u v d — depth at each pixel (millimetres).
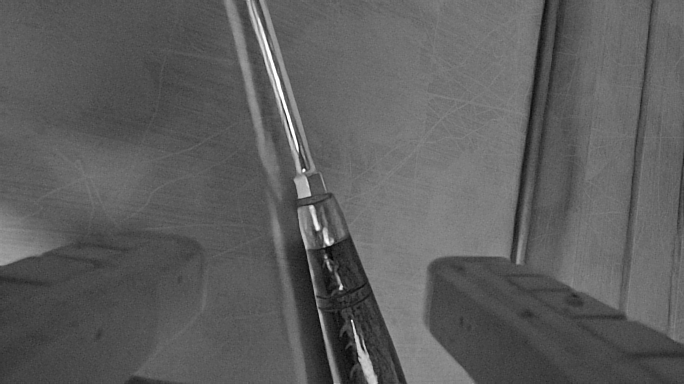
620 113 306
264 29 167
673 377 55
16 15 139
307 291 189
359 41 201
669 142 339
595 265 292
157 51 159
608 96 299
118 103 153
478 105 239
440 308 90
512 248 262
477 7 238
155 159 159
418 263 219
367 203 204
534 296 80
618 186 305
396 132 212
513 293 81
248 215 176
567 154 252
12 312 57
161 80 160
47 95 143
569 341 65
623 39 308
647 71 320
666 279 337
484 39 241
